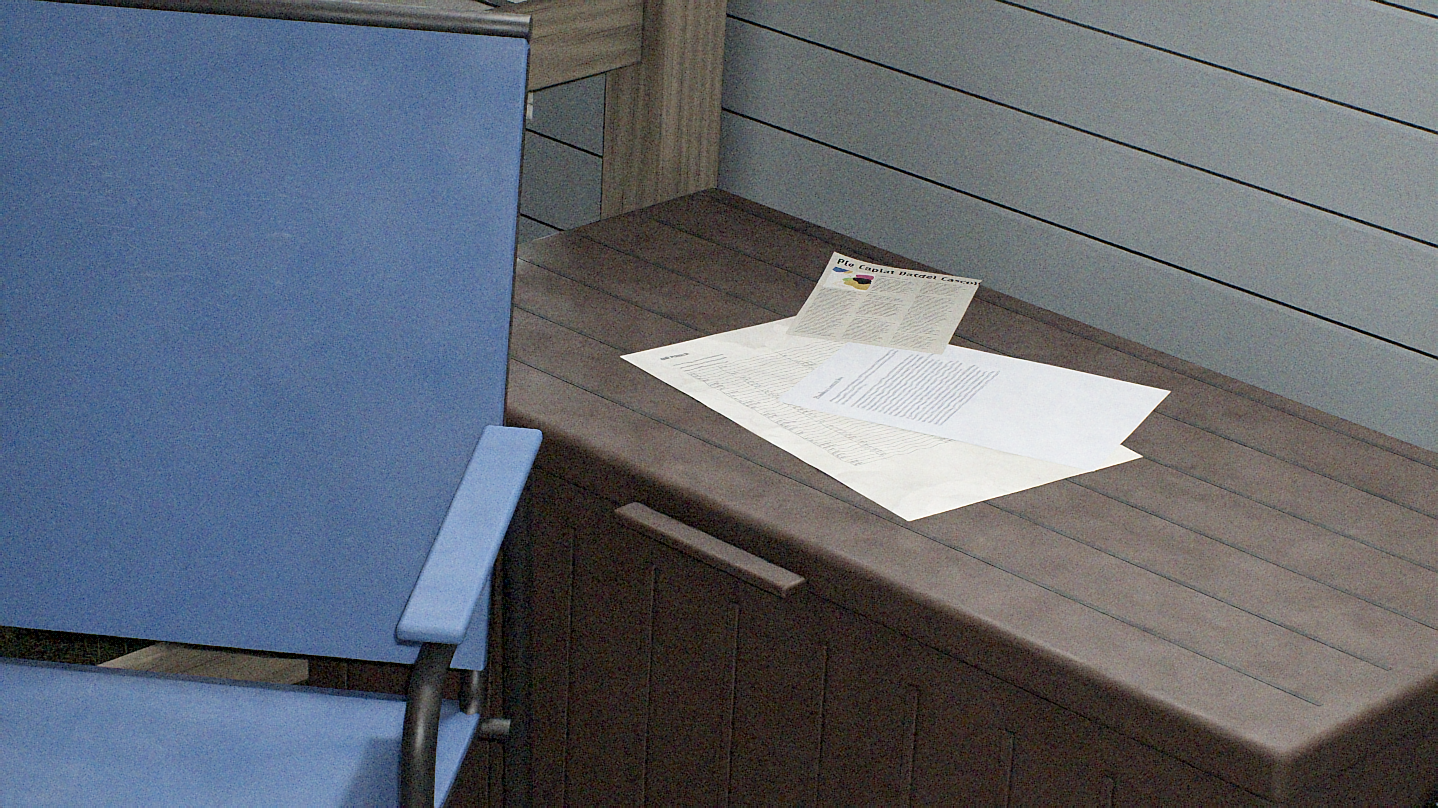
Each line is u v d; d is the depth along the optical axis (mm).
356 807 2803
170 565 3007
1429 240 3230
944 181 3624
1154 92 3408
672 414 3183
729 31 3785
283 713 2967
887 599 2898
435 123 2942
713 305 3431
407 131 2945
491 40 2929
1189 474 3114
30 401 3002
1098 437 3176
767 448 3124
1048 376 3304
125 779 2828
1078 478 3096
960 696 2889
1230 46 3332
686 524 3039
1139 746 2766
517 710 3057
